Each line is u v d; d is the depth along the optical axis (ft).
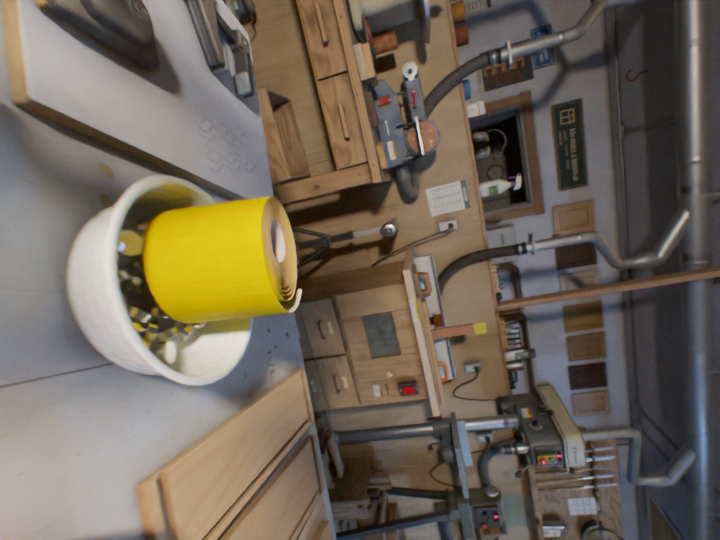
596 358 13.312
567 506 8.892
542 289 13.002
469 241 7.548
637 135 10.076
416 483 9.388
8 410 0.854
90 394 1.045
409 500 9.569
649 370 11.780
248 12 6.515
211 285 1.119
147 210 1.306
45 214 1.014
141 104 1.361
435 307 7.026
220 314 1.220
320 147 7.491
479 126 14.225
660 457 12.147
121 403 1.133
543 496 8.919
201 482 1.341
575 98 11.278
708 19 6.292
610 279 12.559
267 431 1.838
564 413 6.922
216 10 2.072
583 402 13.878
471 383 8.400
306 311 6.456
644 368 12.073
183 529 1.225
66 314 1.020
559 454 6.427
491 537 9.490
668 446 11.517
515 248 7.364
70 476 0.957
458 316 8.015
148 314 1.172
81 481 0.981
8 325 0.884
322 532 2.200
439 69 6.783
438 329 6.599
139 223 1.229
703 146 6.777
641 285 7.305
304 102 7.301
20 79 0.977
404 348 6.363
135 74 1.360
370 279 6.756
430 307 7.041
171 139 1.491
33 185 0.997
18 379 0.884
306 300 6.467
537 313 13.260
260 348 2.001
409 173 6.736
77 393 1.010
